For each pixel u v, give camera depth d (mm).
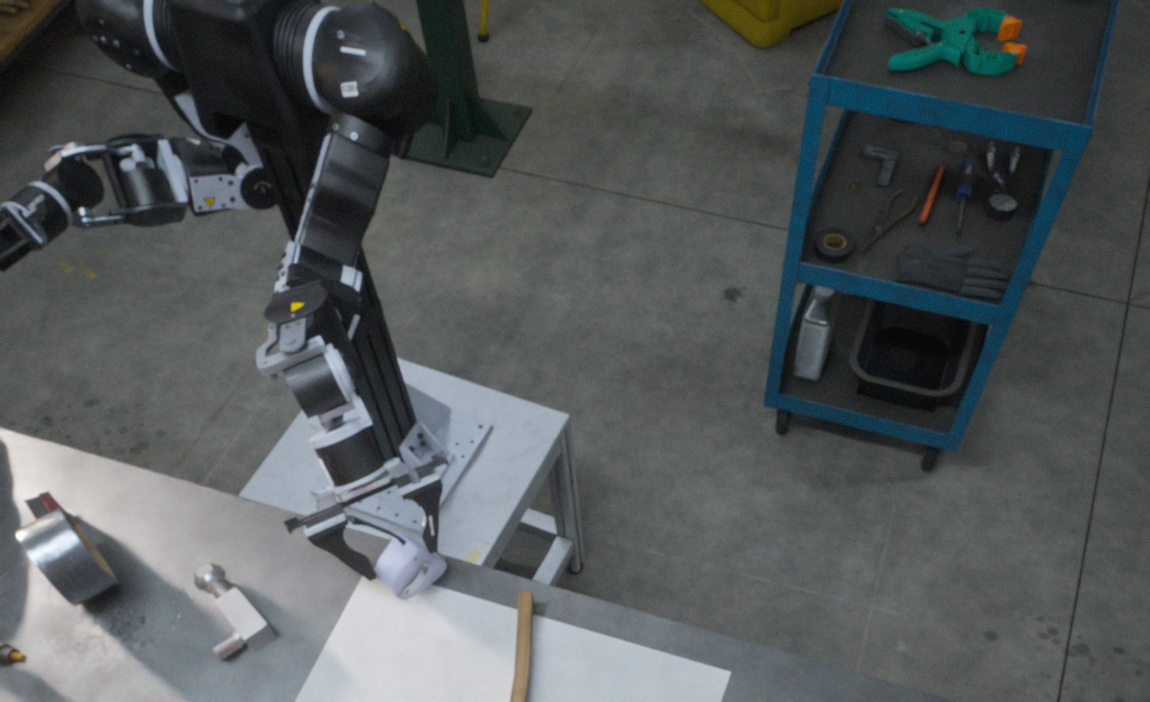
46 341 2476
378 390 1492
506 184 2696
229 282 2553
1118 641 2055
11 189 2724
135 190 1216
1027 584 2119
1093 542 2162
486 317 2484
